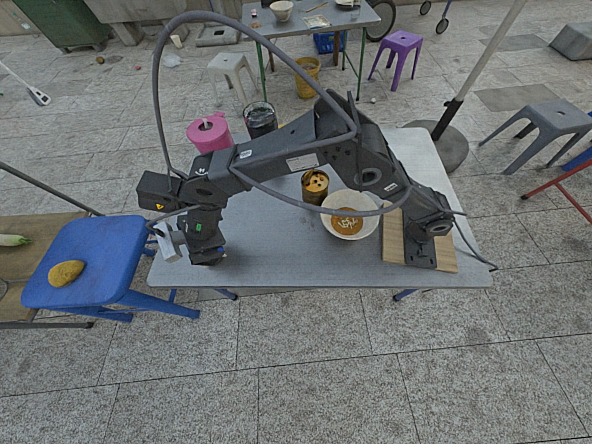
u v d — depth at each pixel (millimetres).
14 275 814
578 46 1798
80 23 2218
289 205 617
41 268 641
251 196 641
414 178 645
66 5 2096
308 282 503
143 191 318
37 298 596
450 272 499
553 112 1091
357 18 1280
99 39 2415
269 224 588
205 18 184
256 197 638
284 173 274
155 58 224
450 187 622
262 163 259
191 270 532
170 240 398
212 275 523
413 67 1787
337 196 562
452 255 506
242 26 178
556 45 1949
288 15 1287
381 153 250
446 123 1179
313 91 1734
